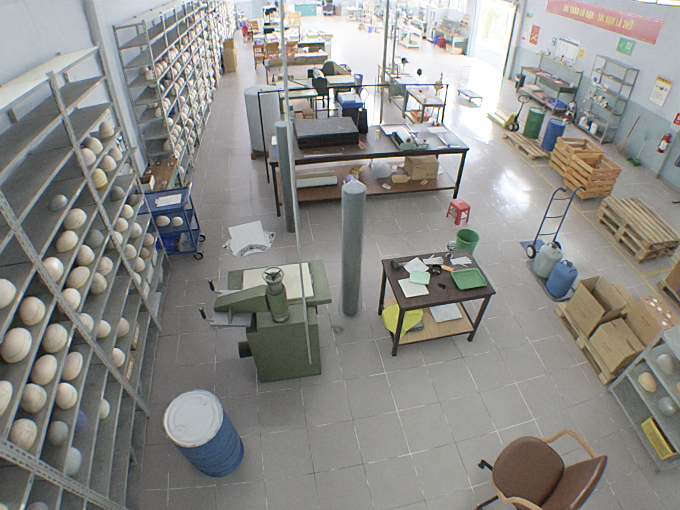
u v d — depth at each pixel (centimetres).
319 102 930.9
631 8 662.6
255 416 326.2
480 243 513.1
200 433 240.1
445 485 280.3
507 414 326.4
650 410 278.5
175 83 549.7
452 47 1415.8
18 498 136.1
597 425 310.1
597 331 355.3
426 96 762.8
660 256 498.8
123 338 309.8
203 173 654.0
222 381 351.8
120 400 267.3
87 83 276.8
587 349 375.5
